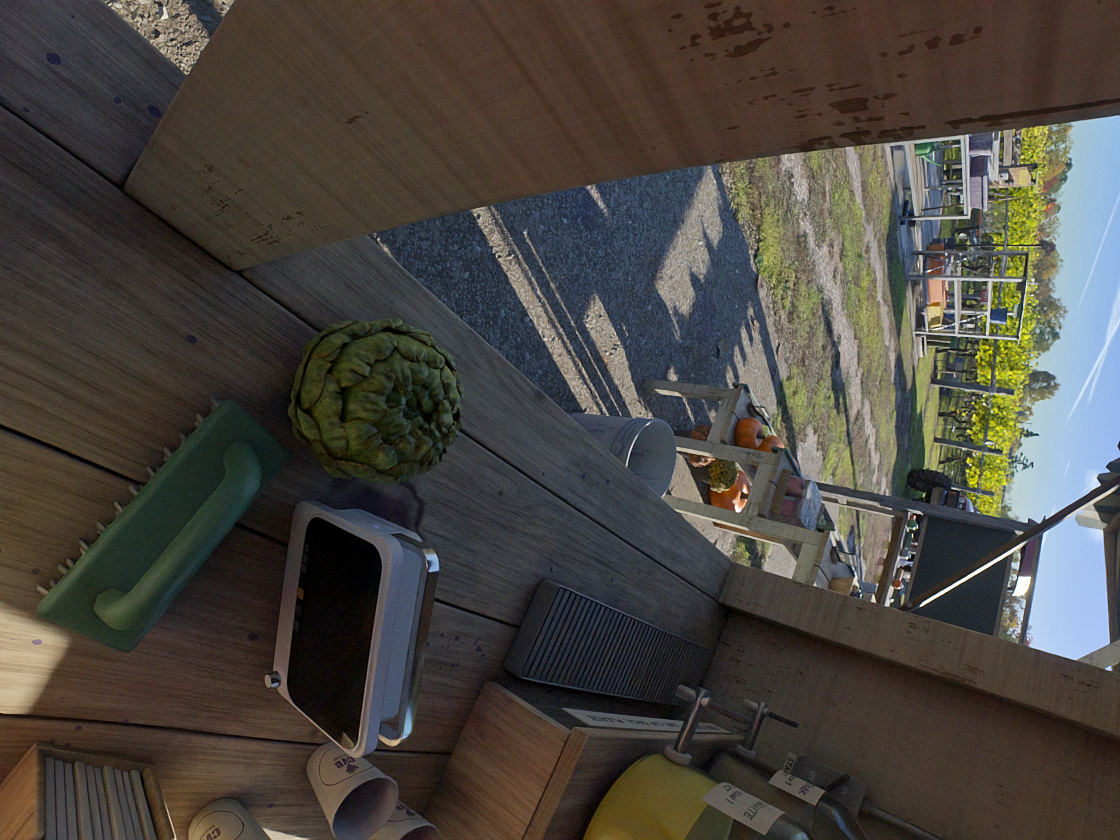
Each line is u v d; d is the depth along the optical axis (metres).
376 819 0.419
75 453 0.292
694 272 2.548
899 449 8.074
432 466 0.402
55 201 0.267
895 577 3.635
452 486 0.527
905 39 0.074
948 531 3.442
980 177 5.251
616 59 0.100
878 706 0.881
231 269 0.354
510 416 0.573
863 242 4.928
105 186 0.284
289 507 0.405
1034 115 0.074
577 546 0.689
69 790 0.277
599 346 2.084
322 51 0.128
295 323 0.391
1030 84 0.071
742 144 0.107
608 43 0.098
